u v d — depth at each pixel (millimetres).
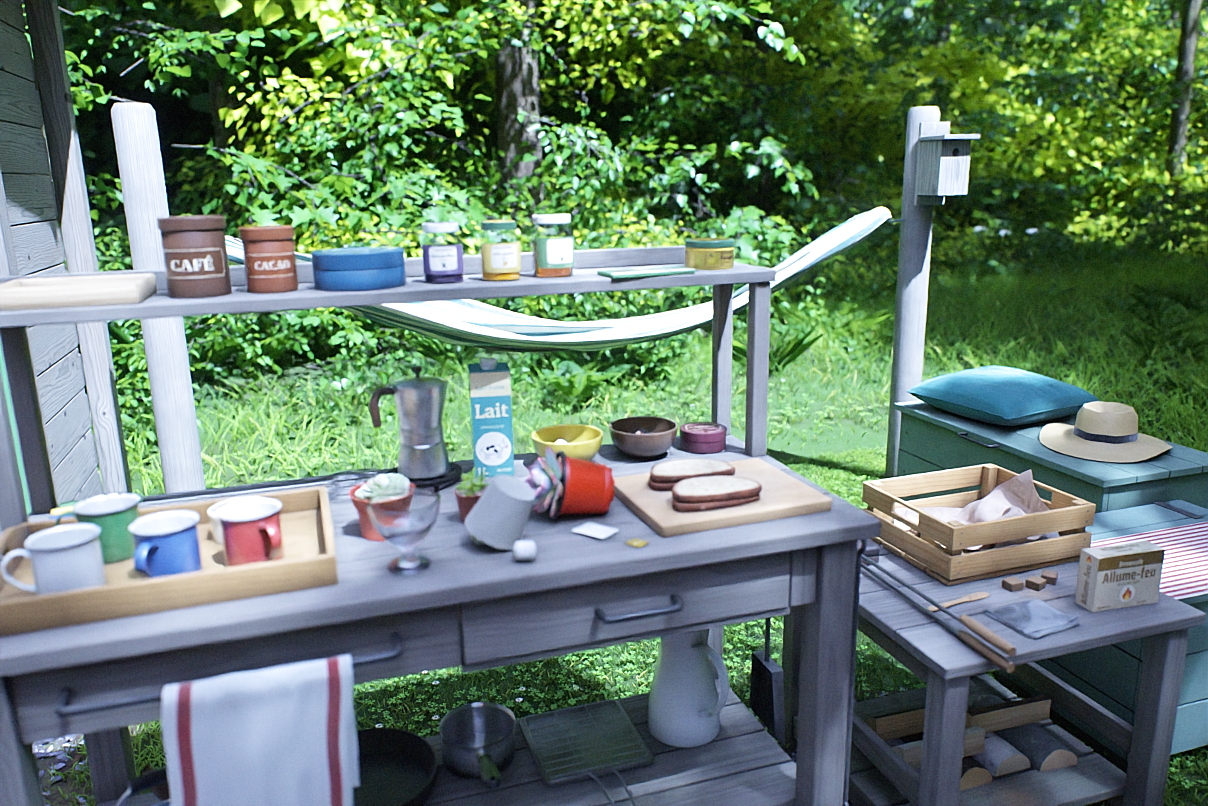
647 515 1402
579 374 5013
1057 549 1864
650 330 3307
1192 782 1934
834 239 3389
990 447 2668
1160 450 2489
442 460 1600
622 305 7390
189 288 1390
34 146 2809
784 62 11284
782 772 1653
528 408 5192
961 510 2131
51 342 2786
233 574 1169
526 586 1242
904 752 1798
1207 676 1962
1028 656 1556
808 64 11587
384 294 1442
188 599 1158
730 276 1623
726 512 1399
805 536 1368
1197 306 7856
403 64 7317
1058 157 14303
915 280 3602
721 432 1759
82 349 3120
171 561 1193
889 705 2113
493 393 1614
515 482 1338
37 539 1183
